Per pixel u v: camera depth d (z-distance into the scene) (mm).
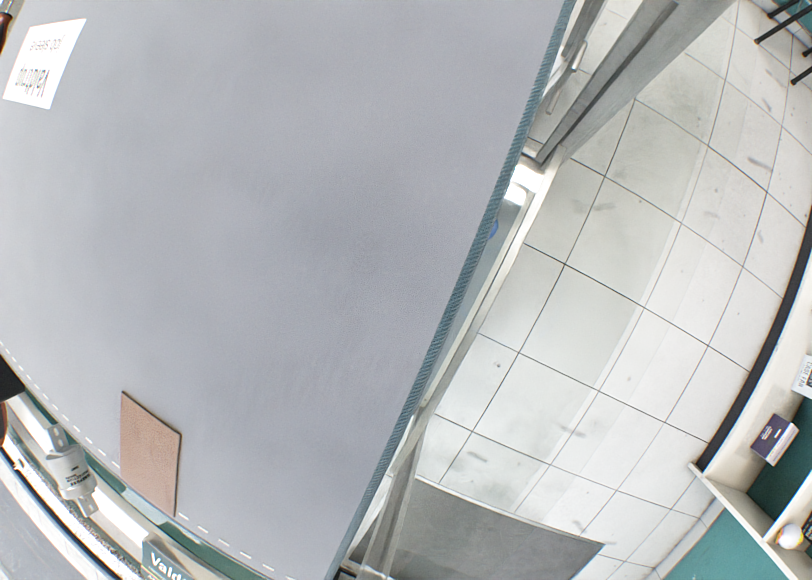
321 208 95
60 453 151
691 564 910
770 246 893
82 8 104
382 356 97
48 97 111
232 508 112
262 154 96
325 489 104
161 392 111
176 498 117
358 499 103
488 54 84
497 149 87
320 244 96
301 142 94
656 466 1029
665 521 1039
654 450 1026
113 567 760
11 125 119
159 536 169
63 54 107
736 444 874
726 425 947
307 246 97
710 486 851
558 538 1102
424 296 93
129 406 114
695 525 1013
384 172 92
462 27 84
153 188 103
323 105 92
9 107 119
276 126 95
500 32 83
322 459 103
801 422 780
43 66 111
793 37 751
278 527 110
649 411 1018
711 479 897
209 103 97
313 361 100
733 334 947
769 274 903
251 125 96
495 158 87
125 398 114
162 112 100
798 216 856
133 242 107
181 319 106
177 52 98
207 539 117
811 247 807
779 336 860
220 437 108
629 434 1035
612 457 1051
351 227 94
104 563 771
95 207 109
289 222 97
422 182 91
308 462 104
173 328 107
